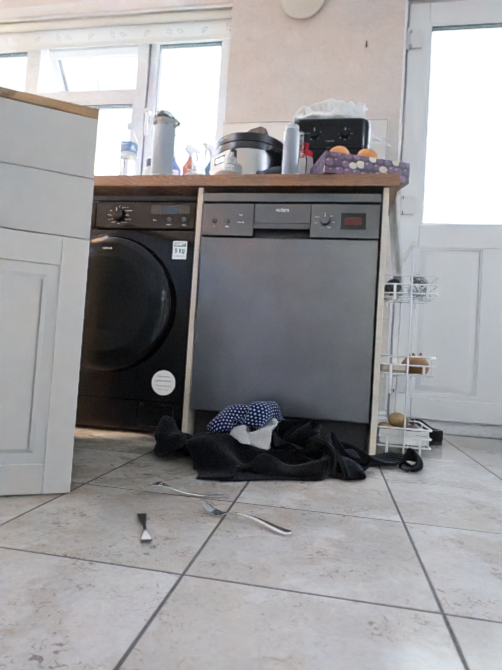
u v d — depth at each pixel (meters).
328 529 0.827
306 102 2.185
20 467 0.900
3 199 0.899
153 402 1.628
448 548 0.774
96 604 0.539
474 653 0.492
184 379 1.613
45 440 0.922
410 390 2.145
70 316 0.937
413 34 2.208
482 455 1.650
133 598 0.557
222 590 0.589
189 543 0.728
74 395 0.937
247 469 1.190
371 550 0.746
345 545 0.759
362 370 1.489
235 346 1.564
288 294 1.542
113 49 2.624
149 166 2.166
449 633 0.527
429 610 0.574
